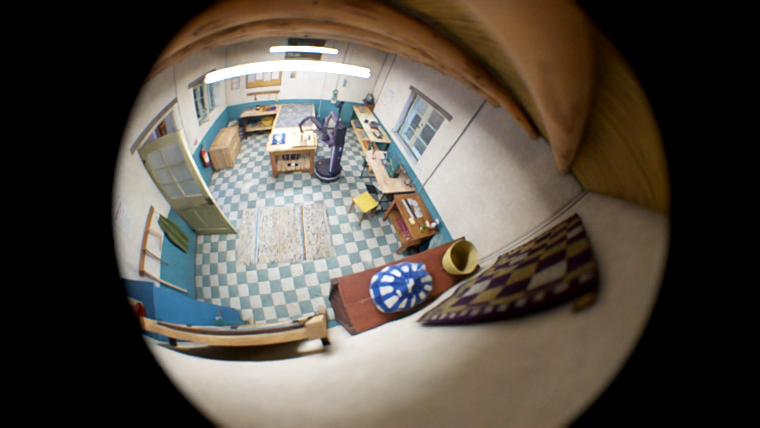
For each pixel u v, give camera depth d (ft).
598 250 0.511
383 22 0.825
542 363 0.243
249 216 7.338
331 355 1.424
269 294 5.812
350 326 2.512
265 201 8.333
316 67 2.296
